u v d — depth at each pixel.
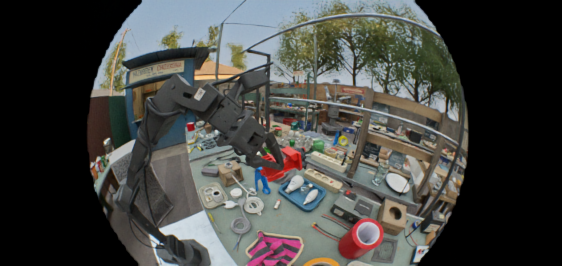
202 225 0.414
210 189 0.472
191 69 2.247
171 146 2.366
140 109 2.006
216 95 0.134
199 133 1.218
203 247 0.289
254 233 0.301
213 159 0.734
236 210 0.388
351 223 0.306
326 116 4.459
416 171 0.788
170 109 0.114
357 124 1.925
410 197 0.291
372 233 0.189
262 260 0.190
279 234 0.300
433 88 1.820
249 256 0.213
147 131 0.095
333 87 5.761
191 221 0.412
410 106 0.307
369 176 0.558
